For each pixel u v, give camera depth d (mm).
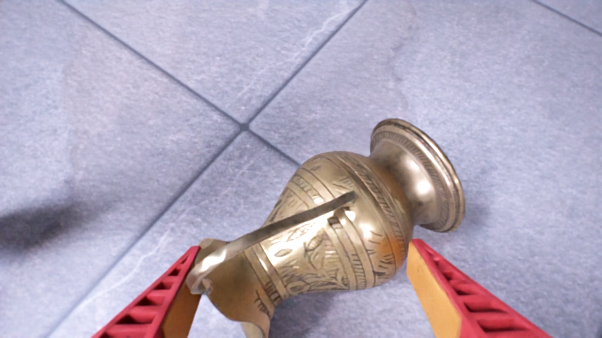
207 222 216
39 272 202
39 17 278
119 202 220
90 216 216
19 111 243
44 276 201
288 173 230
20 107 245
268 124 244
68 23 276
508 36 282
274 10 286
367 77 262
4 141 234
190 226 215
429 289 133
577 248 216
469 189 229
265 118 246
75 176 226
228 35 275
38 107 245
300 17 284
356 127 245
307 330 194
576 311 201
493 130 247
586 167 238
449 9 292
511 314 108
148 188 224
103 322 192
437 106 254
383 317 197
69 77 256
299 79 260
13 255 205
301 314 197
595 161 240
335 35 277
